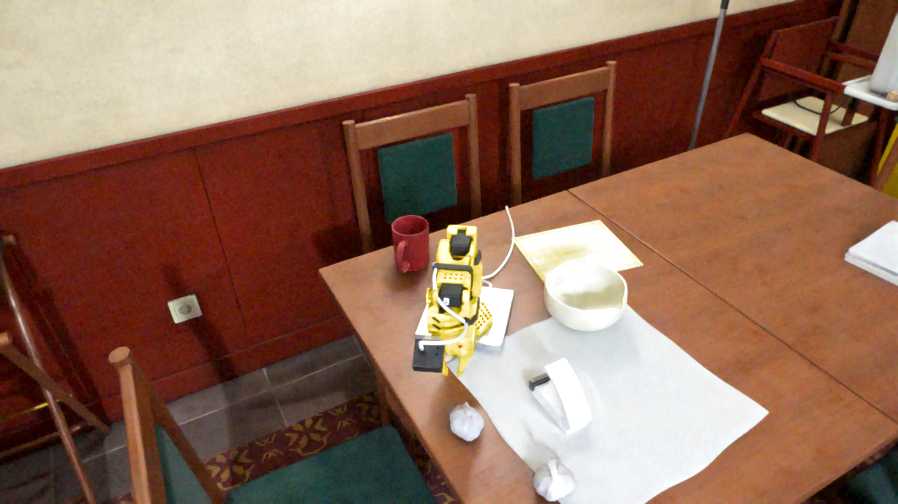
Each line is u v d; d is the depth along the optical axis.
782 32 2.325
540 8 1.974
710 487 0.930
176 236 1.775
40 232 1.590
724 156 1.790
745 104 2.506
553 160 2.056
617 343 1.180
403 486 1.250
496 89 2.054
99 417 1.947
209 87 1.608
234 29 1.565
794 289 1.301
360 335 1.214
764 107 2.833
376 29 1.746
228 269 1.915
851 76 2.734
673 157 1.791
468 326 0.953
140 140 1.581
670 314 1.245
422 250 1.354
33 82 1.416
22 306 1.665
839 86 2.137
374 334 1.214
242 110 1.681
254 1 1.554
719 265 1.373
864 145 3.058
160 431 0.972
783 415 1.036
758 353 1.153
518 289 1.318
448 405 1.067
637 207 1.575
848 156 3.037
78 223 1.624
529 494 0.927
